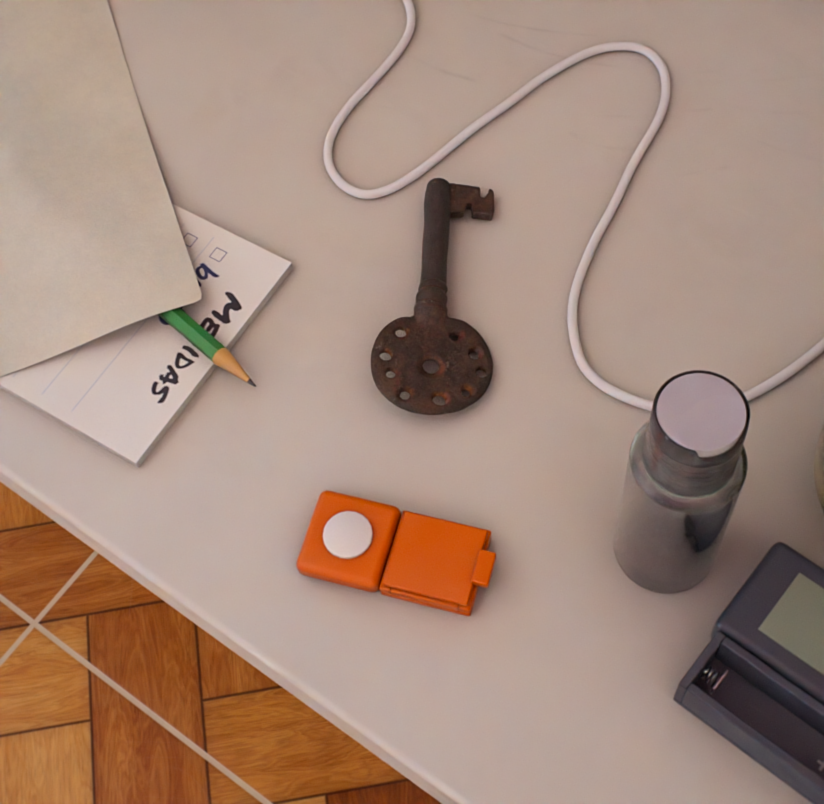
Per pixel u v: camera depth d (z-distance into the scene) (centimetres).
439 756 41.2
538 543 44.4
